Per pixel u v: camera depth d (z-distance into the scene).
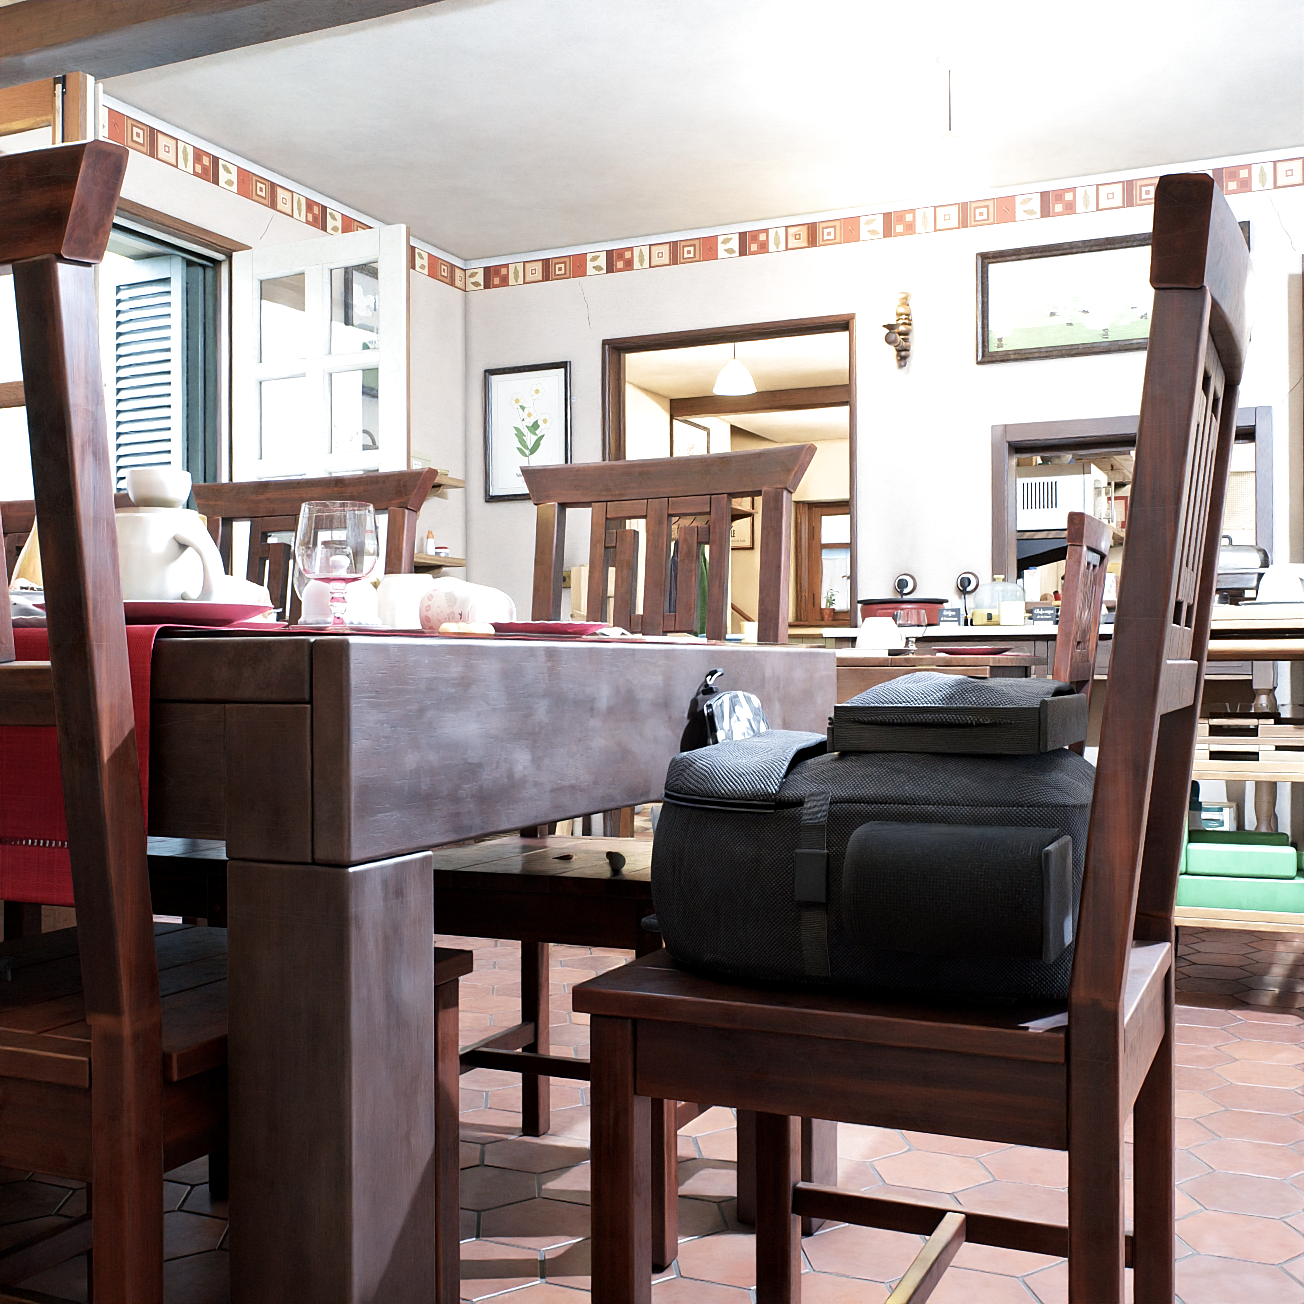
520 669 1.199
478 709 1.139
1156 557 1.022
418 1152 1.063
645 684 1.419
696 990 1.187
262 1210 1.019
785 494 2.183
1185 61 4.347
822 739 1.286
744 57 4.312
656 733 1.442
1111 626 4.783
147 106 4.666
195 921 2.527
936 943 1.051
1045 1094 1.059
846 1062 1.121
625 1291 1.193
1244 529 9.390
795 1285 1.554
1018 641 4.962
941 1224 1.446
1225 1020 3.005
